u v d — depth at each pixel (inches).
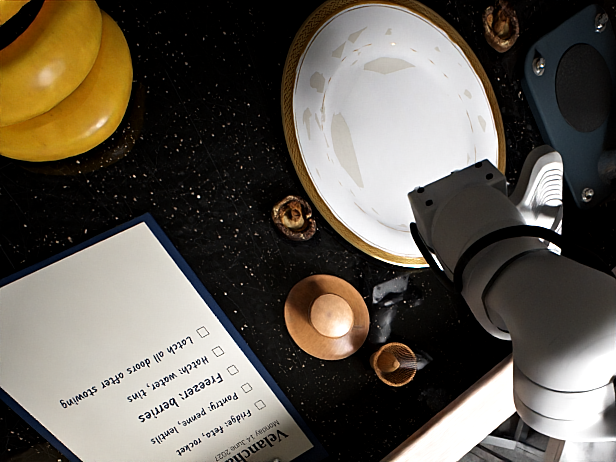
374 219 18.33
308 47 15.58
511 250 10.10
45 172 14.33
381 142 17.80
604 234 23.77
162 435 17.81
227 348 17.84
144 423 17.42
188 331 17.11
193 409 17.99
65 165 14.48
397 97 17.56
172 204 15.90
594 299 7.71
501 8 17.84
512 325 8.57
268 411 19.21
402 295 20.28
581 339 7.63
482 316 10.96
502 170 19.69
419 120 18.13
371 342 20.34
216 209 16.48
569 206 22.42
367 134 17.51
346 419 20.94
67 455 16.72
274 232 17.46
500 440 60.07
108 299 15.82
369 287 19.57
